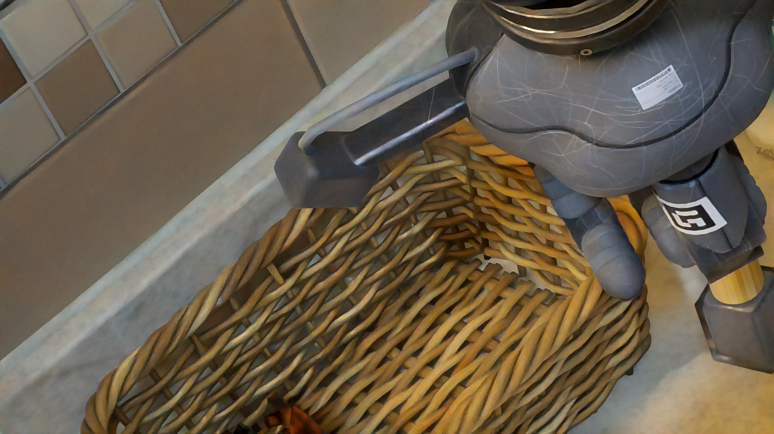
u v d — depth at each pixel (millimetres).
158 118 862
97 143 846
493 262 907
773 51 878
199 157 883
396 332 888
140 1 834
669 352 834
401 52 921
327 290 878
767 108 888
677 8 563
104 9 824
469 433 747
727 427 796
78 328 860
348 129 908
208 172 890
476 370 863
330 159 597
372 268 931
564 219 682
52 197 842
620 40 553
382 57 923
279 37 887
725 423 798
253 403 894
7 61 804
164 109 862
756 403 800
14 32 802
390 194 886
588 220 680
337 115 585
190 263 878
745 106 584
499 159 847
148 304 872
